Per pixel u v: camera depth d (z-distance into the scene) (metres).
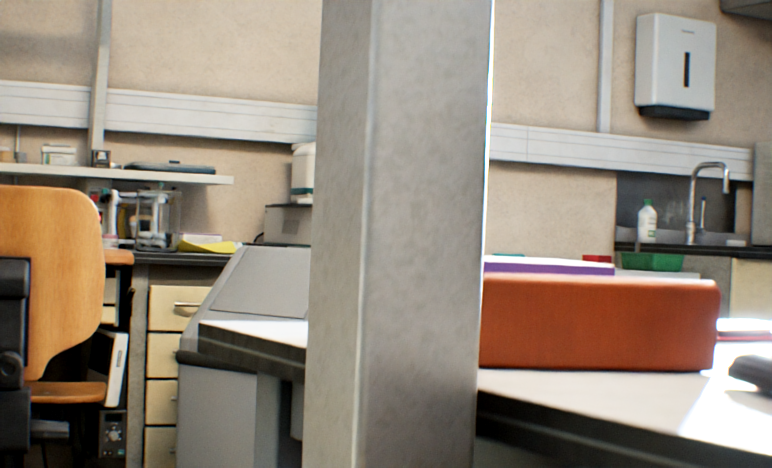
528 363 0.812
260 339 0.996
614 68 4.355
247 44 3.763
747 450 0.520
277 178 3.817
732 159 4.527
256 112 3.718
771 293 3.898
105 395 2.985
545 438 0.651
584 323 0.817
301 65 3.841
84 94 3.490
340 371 0.678
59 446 3.544
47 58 3.500
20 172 3.258
